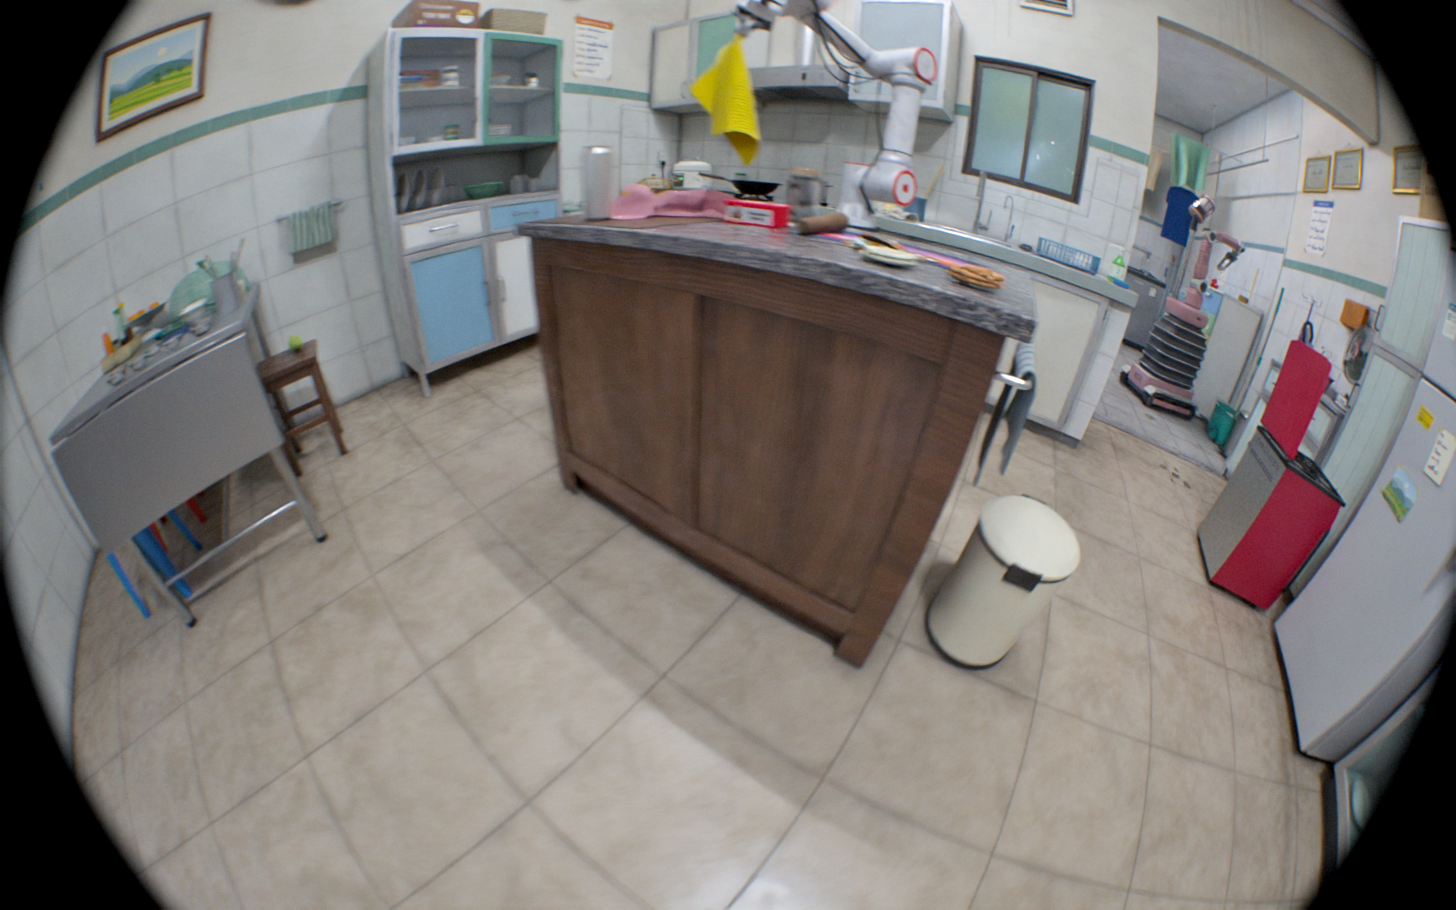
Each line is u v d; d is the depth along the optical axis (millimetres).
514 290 1999
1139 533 1258
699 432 880
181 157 539
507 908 386
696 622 988
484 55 1272
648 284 794
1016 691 805
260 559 861
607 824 570
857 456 686
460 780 577
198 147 594
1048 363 1702
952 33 1443
